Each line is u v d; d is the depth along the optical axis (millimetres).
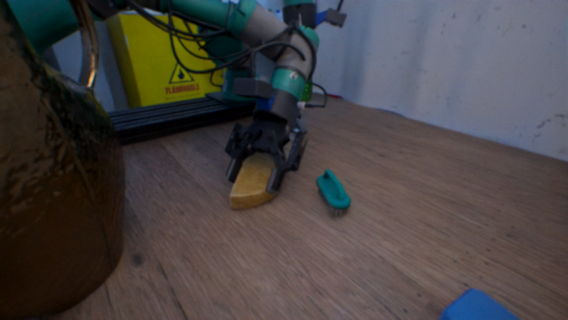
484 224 373
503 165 534
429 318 252
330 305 261
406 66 774
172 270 294
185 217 373
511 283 288
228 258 310
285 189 440
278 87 423
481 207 408
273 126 423
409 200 421
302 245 331
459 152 585
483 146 617
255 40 419
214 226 358
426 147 605
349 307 260
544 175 502
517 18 564
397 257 317
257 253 318
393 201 417
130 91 1613
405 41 756
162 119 617
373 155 562
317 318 249
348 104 912
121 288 273
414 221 376
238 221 368
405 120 773
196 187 440
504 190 452
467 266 307
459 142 635
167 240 333
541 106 573
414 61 746
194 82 1629
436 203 415
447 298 271
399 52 777
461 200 424
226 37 576
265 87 367
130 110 677
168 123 619
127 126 572
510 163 543
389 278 291
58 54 1375
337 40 941
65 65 1409
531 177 494
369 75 857
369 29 813
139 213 378
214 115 691
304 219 374
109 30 1546
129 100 1727
